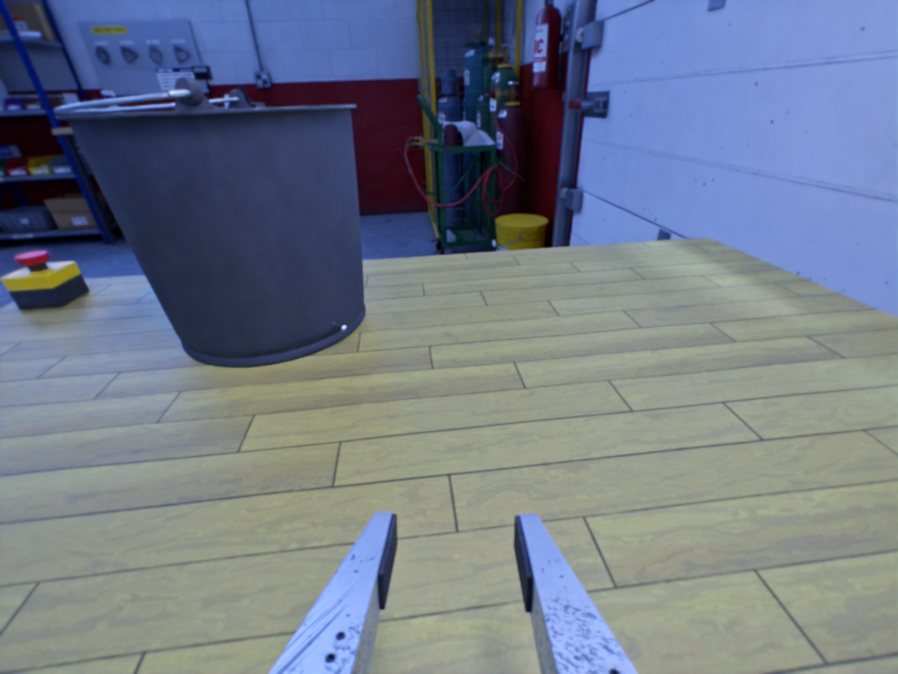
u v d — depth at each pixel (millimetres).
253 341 478
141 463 366
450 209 3177
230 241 413
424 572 273
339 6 3422
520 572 155
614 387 439
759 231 949
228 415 420
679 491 321
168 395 453
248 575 275
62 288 673
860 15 709
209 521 312
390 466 353
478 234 2942
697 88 1105
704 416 395
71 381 483
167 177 376
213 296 443
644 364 474
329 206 460
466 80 3130
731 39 981
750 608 247
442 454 363
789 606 247
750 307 590
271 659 232
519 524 165
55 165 3391
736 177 1001
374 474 346
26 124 3580
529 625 243
